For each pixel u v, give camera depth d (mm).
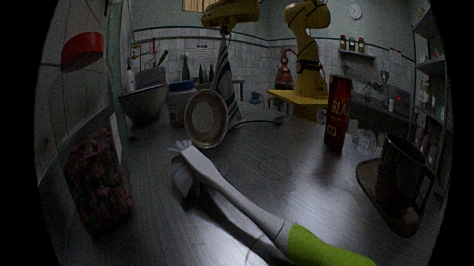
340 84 203
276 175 188
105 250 58
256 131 328
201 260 90
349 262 54
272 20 3070
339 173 176
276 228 89
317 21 476
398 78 1101
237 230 118
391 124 1382
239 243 106
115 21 394
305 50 538
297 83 612
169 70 1882
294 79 3007
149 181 165
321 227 109
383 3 904
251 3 327
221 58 348
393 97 1084
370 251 64
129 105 332
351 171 175
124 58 781
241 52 2811
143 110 374
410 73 817
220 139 263
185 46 1970
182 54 1970
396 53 1014
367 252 66
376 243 66
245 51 2880
